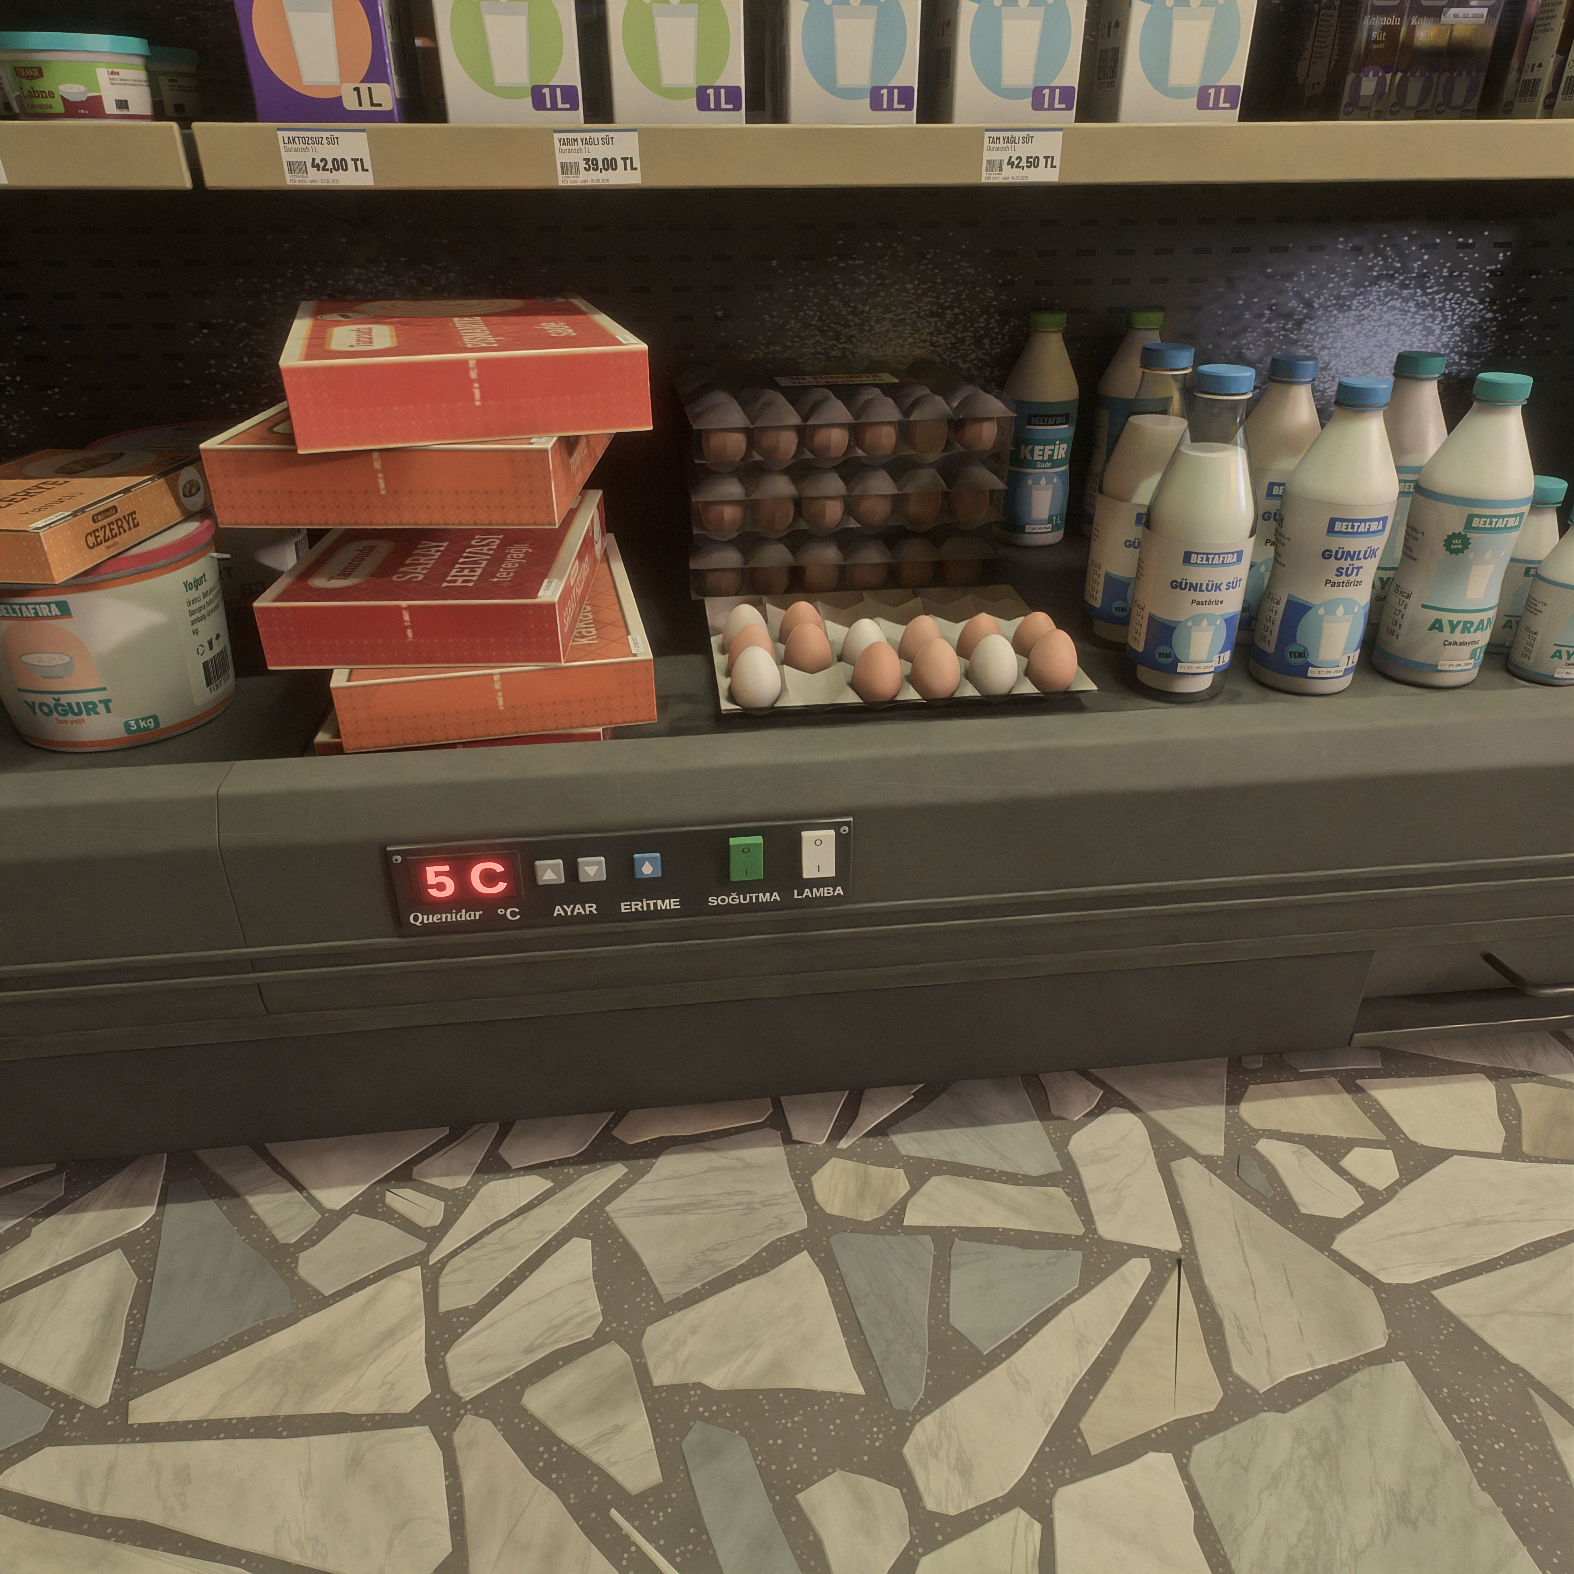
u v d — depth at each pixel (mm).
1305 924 868
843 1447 732
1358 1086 1008
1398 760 811
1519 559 1029
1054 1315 813
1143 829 807
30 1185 917
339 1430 743
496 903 767
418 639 788
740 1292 828
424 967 786
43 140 741
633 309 1272
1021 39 800
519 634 789
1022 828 794
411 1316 813
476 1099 928
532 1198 903
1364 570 942
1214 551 913
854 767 772
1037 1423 744
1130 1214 888
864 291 1292
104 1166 934
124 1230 878
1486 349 1410
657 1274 841
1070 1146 947
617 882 771
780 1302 821
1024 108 821
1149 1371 775
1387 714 823
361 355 693
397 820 740
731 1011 916
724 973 826
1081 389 1373
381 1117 925
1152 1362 781
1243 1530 688
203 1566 673
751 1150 944
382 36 755
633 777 757
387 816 739
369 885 753
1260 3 1206
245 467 723
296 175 765
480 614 781
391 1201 900
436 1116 931
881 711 969
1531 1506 702
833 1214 889
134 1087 881
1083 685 968
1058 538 1363
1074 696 994
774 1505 701
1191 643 951
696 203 1230
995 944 840
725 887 783
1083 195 1273
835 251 1269
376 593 789
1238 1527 689
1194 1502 703
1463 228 1339
